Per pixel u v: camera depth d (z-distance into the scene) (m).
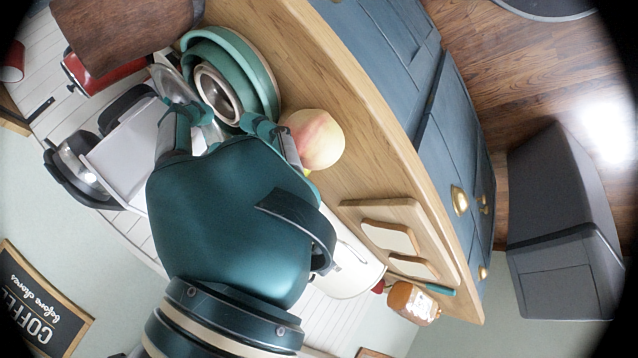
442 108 0.418
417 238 0.316
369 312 1.000
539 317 0.373
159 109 0.206
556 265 0.357
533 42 0.439
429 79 0.452
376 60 0.271
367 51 0.261
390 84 0.283
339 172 0.339
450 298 0.499
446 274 0.354
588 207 0.307
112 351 0.355
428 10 0.618
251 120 0.175
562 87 0.453
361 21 0.268
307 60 0.200
